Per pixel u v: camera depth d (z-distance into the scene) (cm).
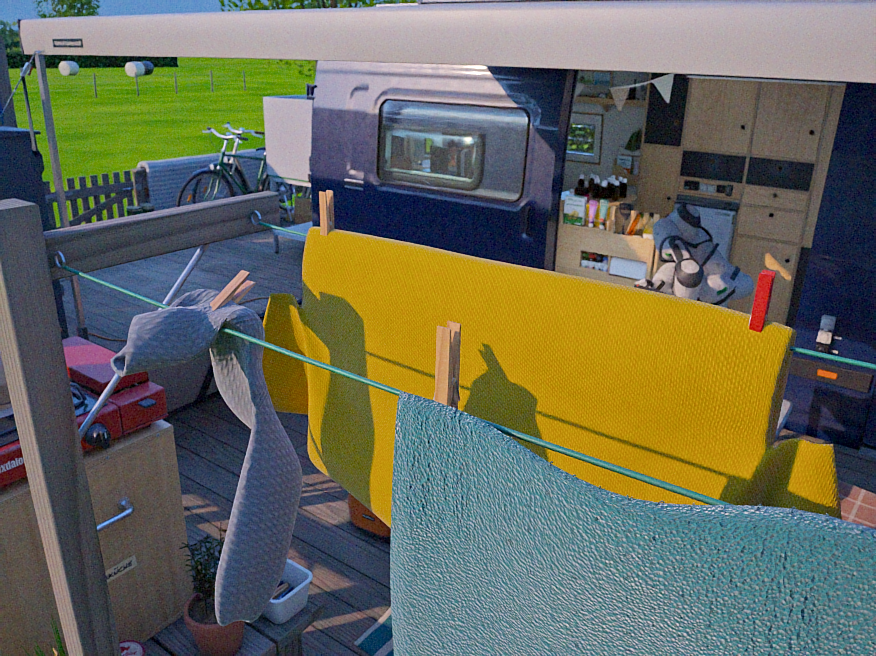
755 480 57.6
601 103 558.5
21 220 65.2
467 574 46.5
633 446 63.5
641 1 346.1
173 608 131.6
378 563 271.5
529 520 41.4
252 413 58.5
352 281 78.4
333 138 515.4
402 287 74.6
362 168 506.4
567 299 64.4
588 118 587.5
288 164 634.6
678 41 126.5
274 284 591.1
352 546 280.5
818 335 356.1
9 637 105.5
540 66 143.4
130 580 122.0
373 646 232.4
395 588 50.0
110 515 115.8
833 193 339.3
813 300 355.9
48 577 108.8
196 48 201.7
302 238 652.9
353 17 166.9
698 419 59.5
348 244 79.1
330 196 80.3
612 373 62.3
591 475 66.8
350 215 523.9
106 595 82.3
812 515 33.1
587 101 564.7
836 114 437.0
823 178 451.3
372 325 78.0
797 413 377.0
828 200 341.1
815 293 354.4
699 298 285.4
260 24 184.6
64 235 69.9
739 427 57.7
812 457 55.1
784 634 34.4
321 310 83.0
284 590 138.6
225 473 326.4
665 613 37.6
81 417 109.5
